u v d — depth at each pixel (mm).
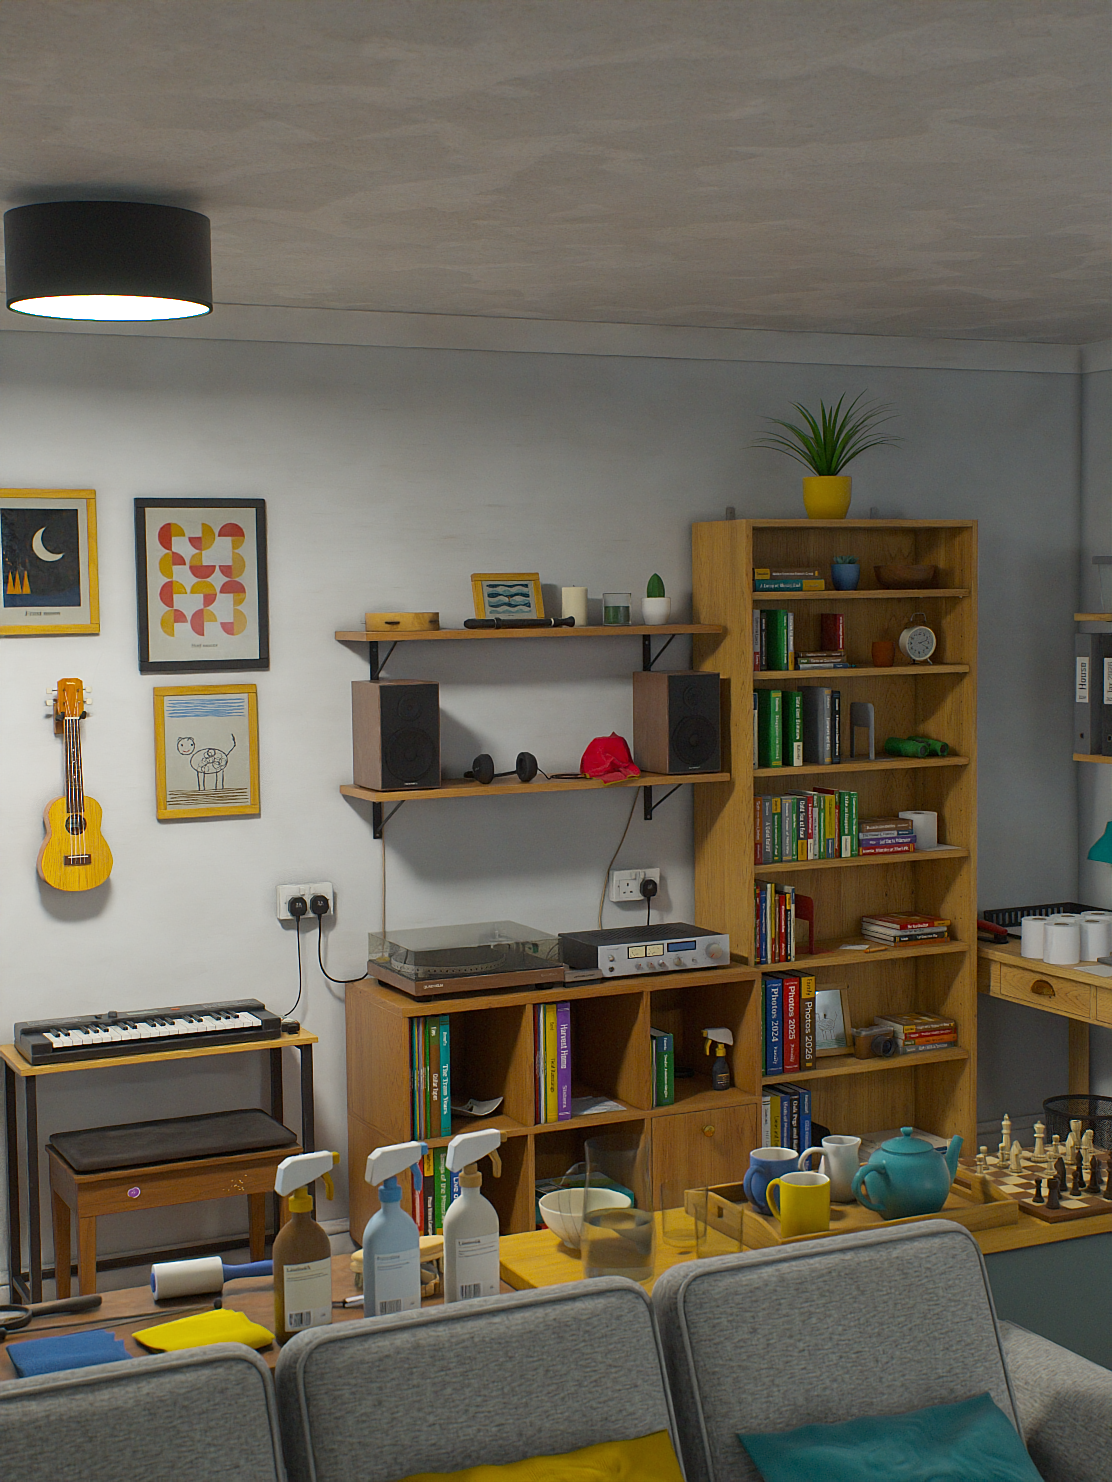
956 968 6177
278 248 4432
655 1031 5643
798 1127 5920
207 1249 5427
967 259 4711
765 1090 5948
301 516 5468
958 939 6161
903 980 6354
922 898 6315
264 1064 5523
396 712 5335
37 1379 2543
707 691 5729
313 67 2903
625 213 4067
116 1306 3110
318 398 5468
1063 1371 3150
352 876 5596
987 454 6410
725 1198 3553
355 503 5531
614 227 4224
